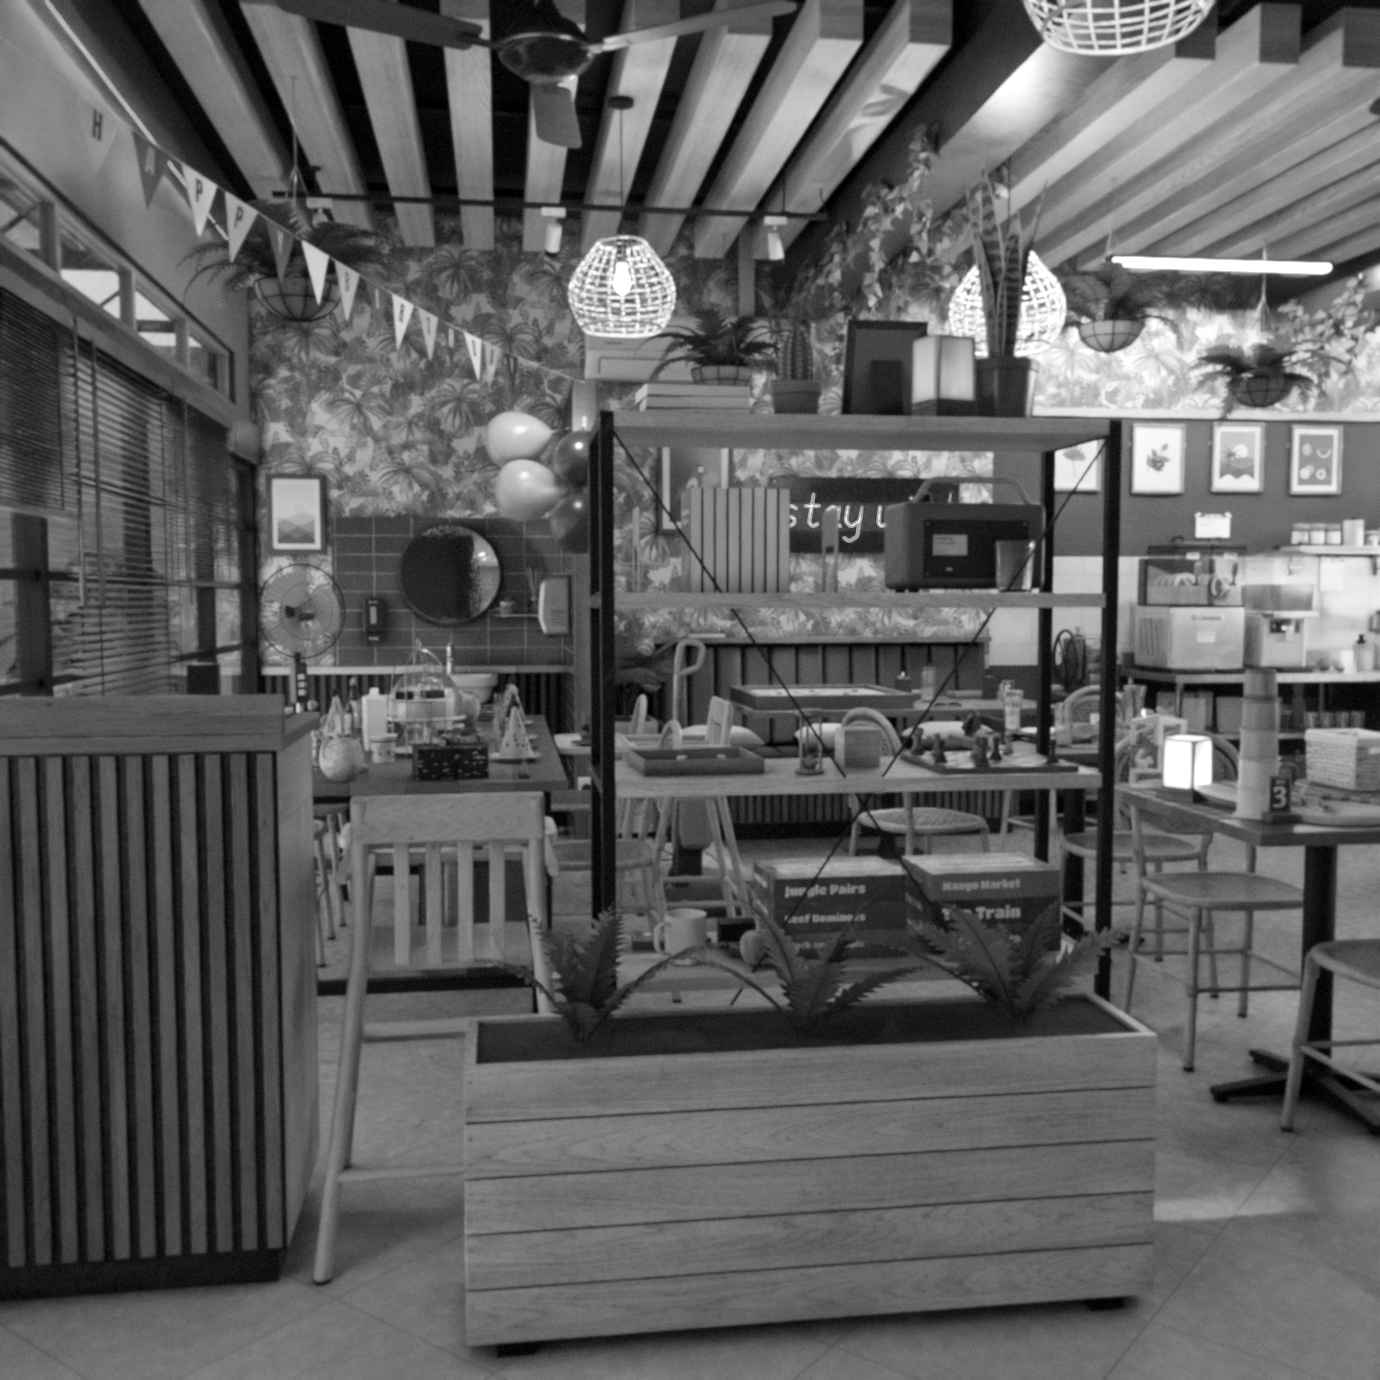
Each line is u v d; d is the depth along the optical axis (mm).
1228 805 3296
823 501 7633
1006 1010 2567
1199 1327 2376
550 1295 2273
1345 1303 2459
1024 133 4552
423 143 6150
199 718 2411
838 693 6664
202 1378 2224
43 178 3997
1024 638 7887
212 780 2421
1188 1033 3657
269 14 4032
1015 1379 2217
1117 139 5408
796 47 4511
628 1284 2291
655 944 2632
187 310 5805
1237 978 4549
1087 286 5513
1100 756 2670
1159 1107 3397
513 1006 4237
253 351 7173
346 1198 2885
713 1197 2301
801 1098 2311
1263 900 3656
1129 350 7852
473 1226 2247
